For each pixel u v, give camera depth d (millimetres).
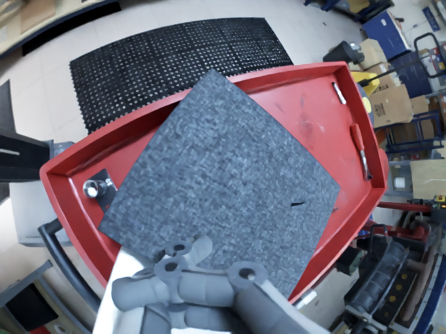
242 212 166
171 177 141
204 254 110
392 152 1797
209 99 153
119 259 192
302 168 197
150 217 133
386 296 631
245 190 167
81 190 209
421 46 1588
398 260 774
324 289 1568
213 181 155
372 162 461
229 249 160
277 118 341
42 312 457
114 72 839
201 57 1058
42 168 145
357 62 1511
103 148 217
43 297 501
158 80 956
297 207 193
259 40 1245
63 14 492
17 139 315
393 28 1613
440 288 421
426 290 466
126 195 125
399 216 2466
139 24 878
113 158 230
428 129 1597
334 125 415
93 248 192
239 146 165
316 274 325
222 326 63
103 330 125
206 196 152
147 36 901
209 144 154
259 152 174
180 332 180
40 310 454
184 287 60
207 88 152
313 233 205
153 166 135
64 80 708
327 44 1650
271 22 1319
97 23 745
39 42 553
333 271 1609
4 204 536
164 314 53
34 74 592
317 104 391
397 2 1410
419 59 705
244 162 167
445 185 1102
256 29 1235
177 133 142
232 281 60
